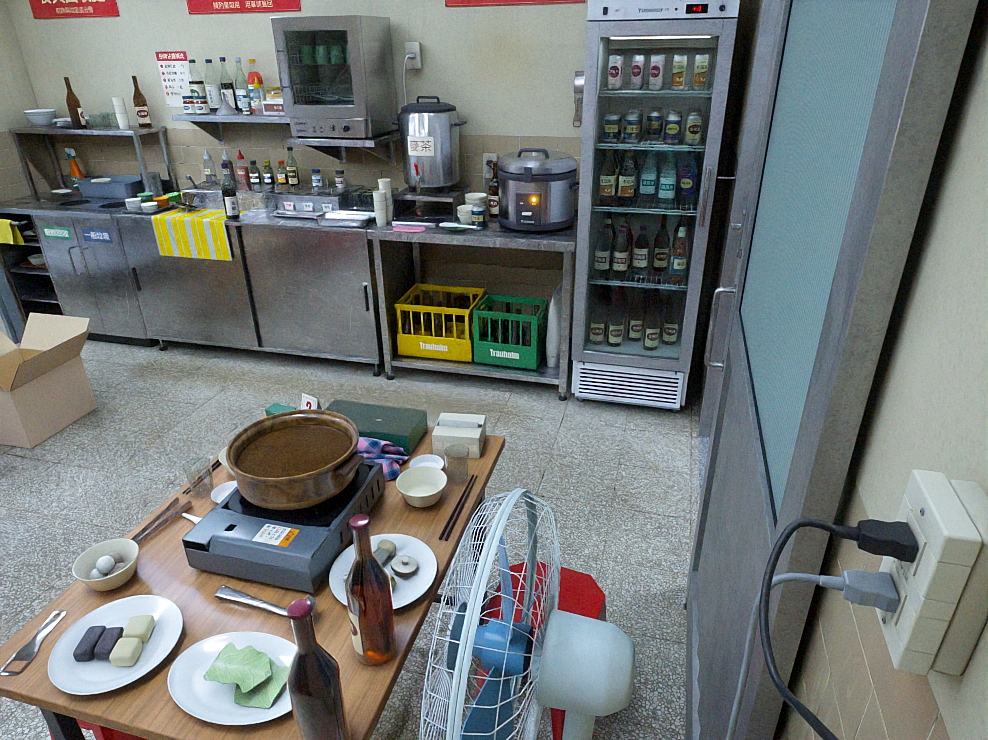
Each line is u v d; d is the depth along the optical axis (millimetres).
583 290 3046
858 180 669
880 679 606
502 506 851
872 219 608
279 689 1050
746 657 543
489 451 1687
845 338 657
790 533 476
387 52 3351
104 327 4056
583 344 3171
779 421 1023
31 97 4115
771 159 1433
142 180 3982
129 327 3998
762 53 2359
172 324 3883
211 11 3593
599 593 1619
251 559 1251
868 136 651
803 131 1091
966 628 441
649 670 1953
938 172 602
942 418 537
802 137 1094
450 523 1437
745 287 1645
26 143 4116
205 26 3645
